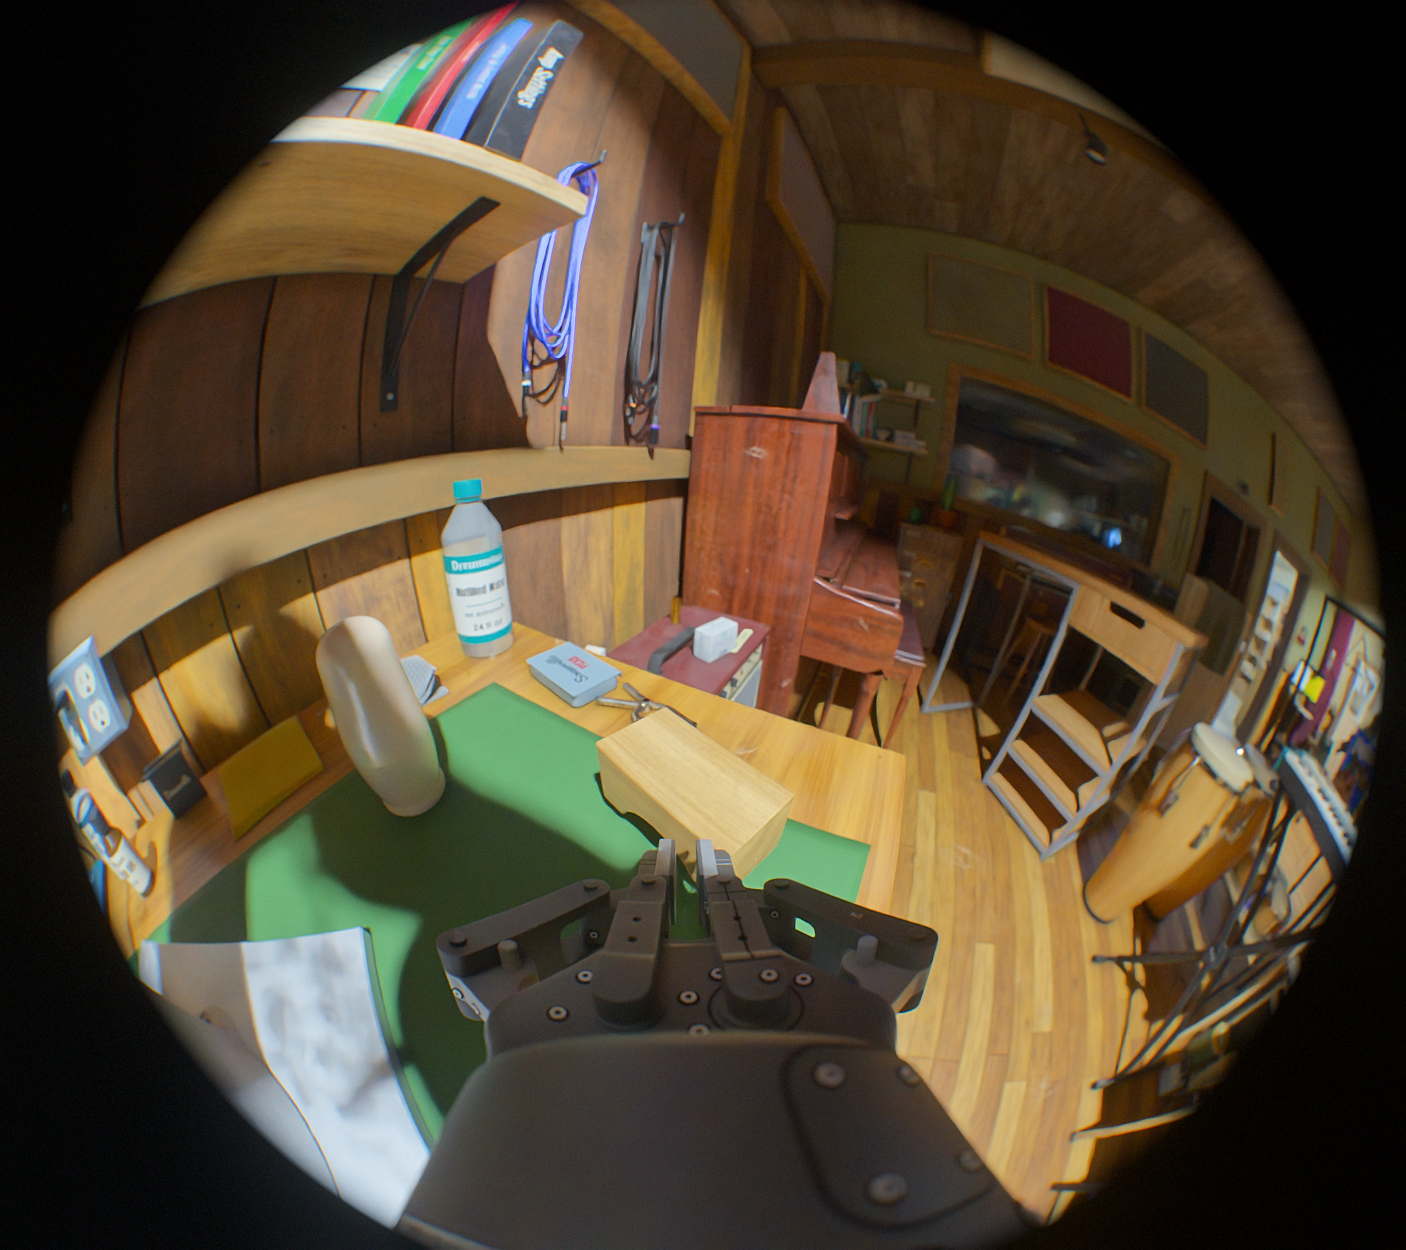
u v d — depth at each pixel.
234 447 0.136
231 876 0.083
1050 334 1.363
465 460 0.414
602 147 0.285
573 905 0.089
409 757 0.195
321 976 0.074
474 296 0.328
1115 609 0.963
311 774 0.203
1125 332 0.978
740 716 0.373
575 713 0.353
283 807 0.164
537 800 0.253
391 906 0.145
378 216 0.093
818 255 1.365
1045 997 0.497
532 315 0.371
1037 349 1.504
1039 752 1.169
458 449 0.432
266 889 0.099
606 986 0.050
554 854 0.215
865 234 1.615
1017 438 4.728
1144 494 2.730
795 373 1.687
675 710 0.360
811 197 1.039
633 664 0.709
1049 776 1.042
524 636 0.480
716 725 0.358
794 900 0.096
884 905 0.197
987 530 2.168
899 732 1.685
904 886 0.966
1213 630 0.890
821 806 0.276
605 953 0.062
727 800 0.195
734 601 1.054
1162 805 0.526
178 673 0.114
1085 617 0.901
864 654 0.949
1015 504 2.262
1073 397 1.521
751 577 1.004
